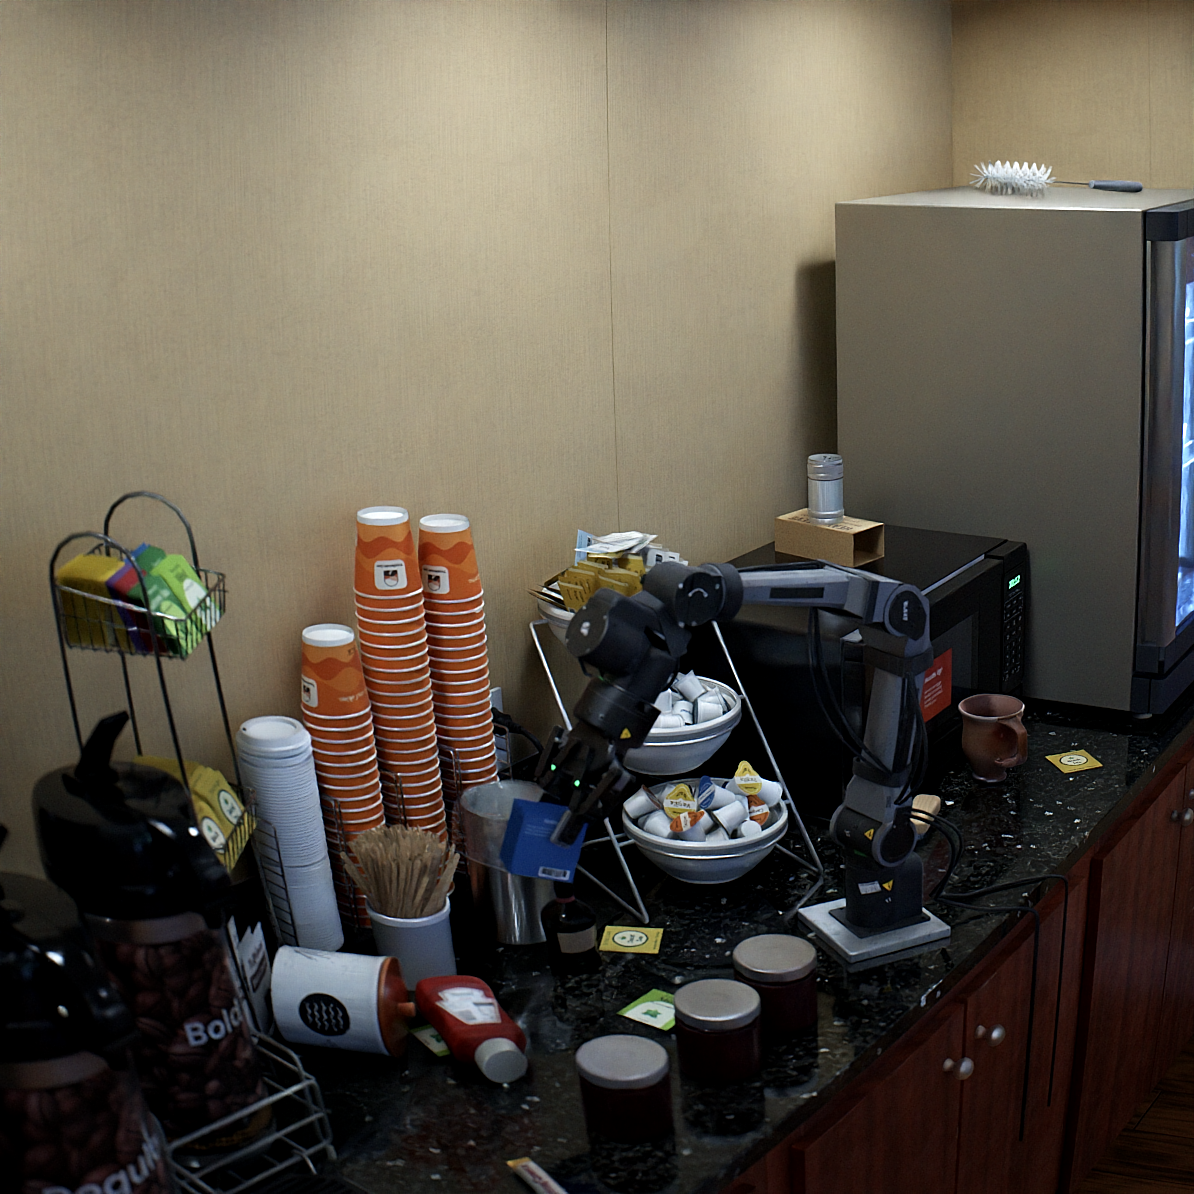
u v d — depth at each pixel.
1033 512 2.411
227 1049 1.063
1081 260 2.365
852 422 2.568
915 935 1.659
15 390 1.360
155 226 1.522
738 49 2.455
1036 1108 1.878
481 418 1.950
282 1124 1.183
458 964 1.580
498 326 1.981
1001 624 2.331
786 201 2.575
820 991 1.553
